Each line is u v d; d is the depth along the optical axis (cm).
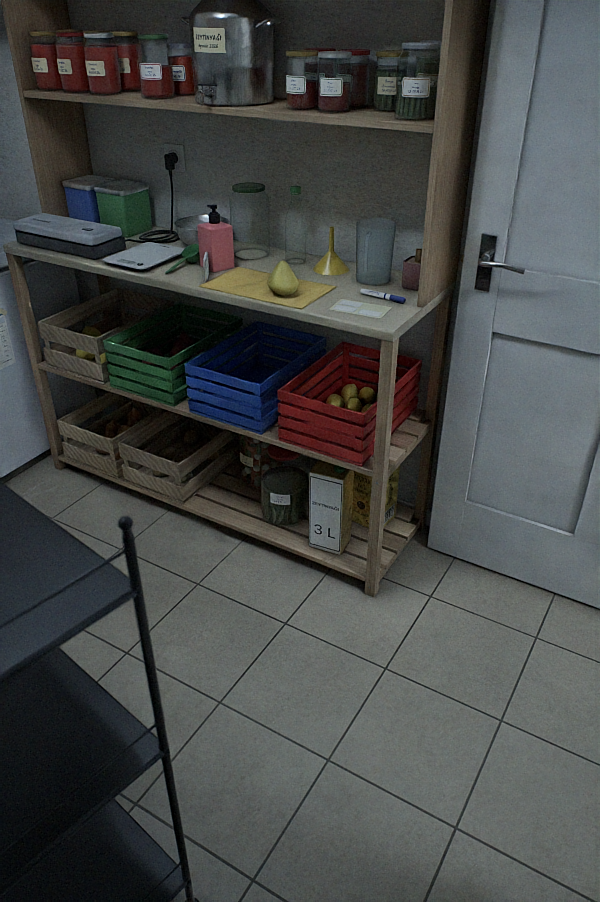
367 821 163.6
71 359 247.3
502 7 157.1
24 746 118.5
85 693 127.4
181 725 185.2
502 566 230.3
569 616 217.1
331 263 209.9
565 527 212.9
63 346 259.9
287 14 194.8
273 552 242.3
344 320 180.8
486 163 174.3
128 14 220.2
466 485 222.6
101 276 274.4
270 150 216.9
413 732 183.2
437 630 212.5
